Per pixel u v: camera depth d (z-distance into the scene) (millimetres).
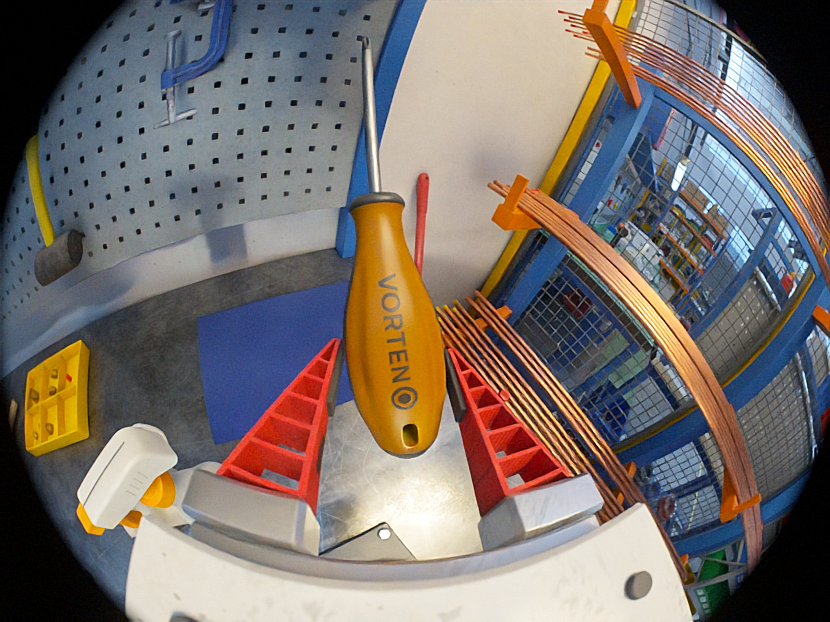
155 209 214
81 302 175
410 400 75
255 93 207
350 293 78
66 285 113
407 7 187
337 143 344
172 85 102
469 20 271
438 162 555
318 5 142
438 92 401
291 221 456
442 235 785
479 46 334
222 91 174
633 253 1205
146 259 277
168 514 124
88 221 119
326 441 289
